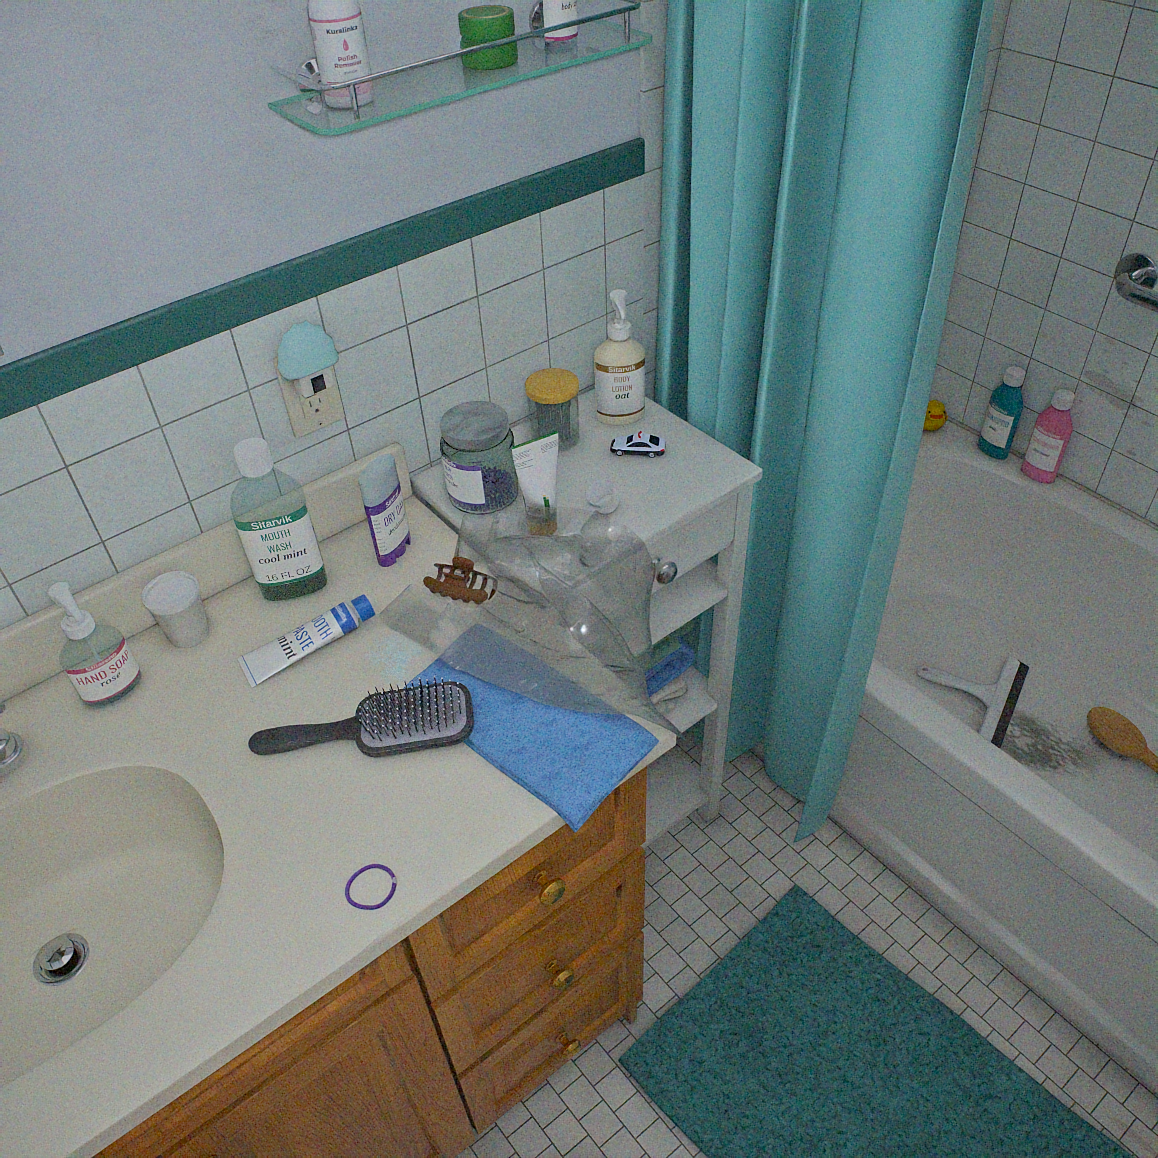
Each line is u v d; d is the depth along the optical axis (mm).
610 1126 1544
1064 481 2025
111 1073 822
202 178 989
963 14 925
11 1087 817
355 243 1125
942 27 923
